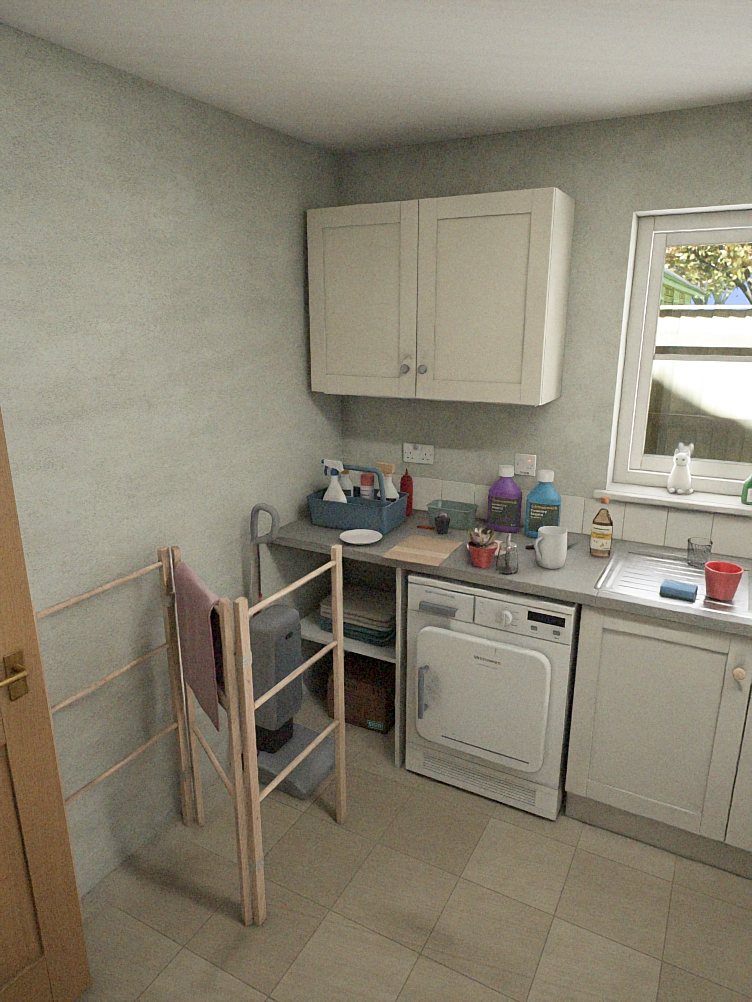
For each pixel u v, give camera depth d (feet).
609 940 6.305
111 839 7.035
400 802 8.094
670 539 8.160
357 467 8.913
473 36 5.219
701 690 6.580
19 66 5.135
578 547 8.171
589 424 8.306
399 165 8.659
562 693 7.261
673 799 6.998
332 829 7.669
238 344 7.773
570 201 7.558
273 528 7.863
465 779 8.195
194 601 6.089
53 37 5.236
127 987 5.864
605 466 8.338
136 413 6.583
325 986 5.873
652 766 7.020
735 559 7.767
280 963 6.081
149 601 7.067
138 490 6.734
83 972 5.770
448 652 7.685
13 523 4.648
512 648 7.295
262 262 7.958
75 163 5.655
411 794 8.230
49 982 5.486
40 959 5.375
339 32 5.145
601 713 7.151
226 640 5.596
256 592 8.251
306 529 8.863
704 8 4.745
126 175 6.118
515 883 6.938
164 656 7.374
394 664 9.821
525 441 8.754
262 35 5.200
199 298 7.129
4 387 5.365
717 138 6.965
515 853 7.326
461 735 7.884
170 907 6.658
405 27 5.056
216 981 5.917
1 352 5.306
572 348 8.181
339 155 9.023
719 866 7.113
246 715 5.801
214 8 4.743
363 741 9.256
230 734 5.890
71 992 5.691
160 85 6.320
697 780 6.823
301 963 6.081
